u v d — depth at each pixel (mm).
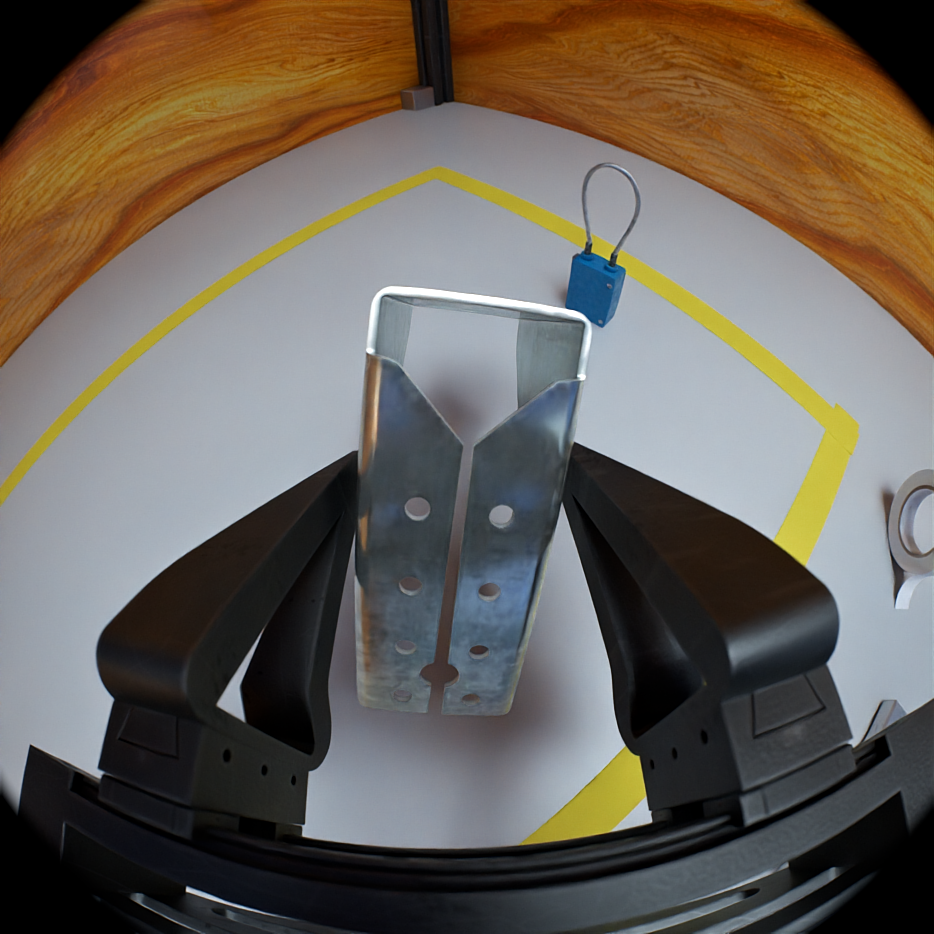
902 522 166
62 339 301
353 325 260
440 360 242
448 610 178
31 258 271
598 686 160
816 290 281
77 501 209
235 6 229
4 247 228
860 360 242
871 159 192
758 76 219
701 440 212
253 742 52
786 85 205
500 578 96
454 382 234
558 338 100
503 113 476
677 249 296
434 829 133
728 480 200
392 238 308
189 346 266
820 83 176
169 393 245
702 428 216
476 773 145
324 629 84
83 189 276
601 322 248
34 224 248
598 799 136
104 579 184
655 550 57
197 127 335
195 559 62
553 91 403
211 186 412
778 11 143
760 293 273
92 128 230
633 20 254
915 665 137
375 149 418
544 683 162
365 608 97
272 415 230
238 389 241
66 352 288
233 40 269
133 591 181
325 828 131
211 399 239
